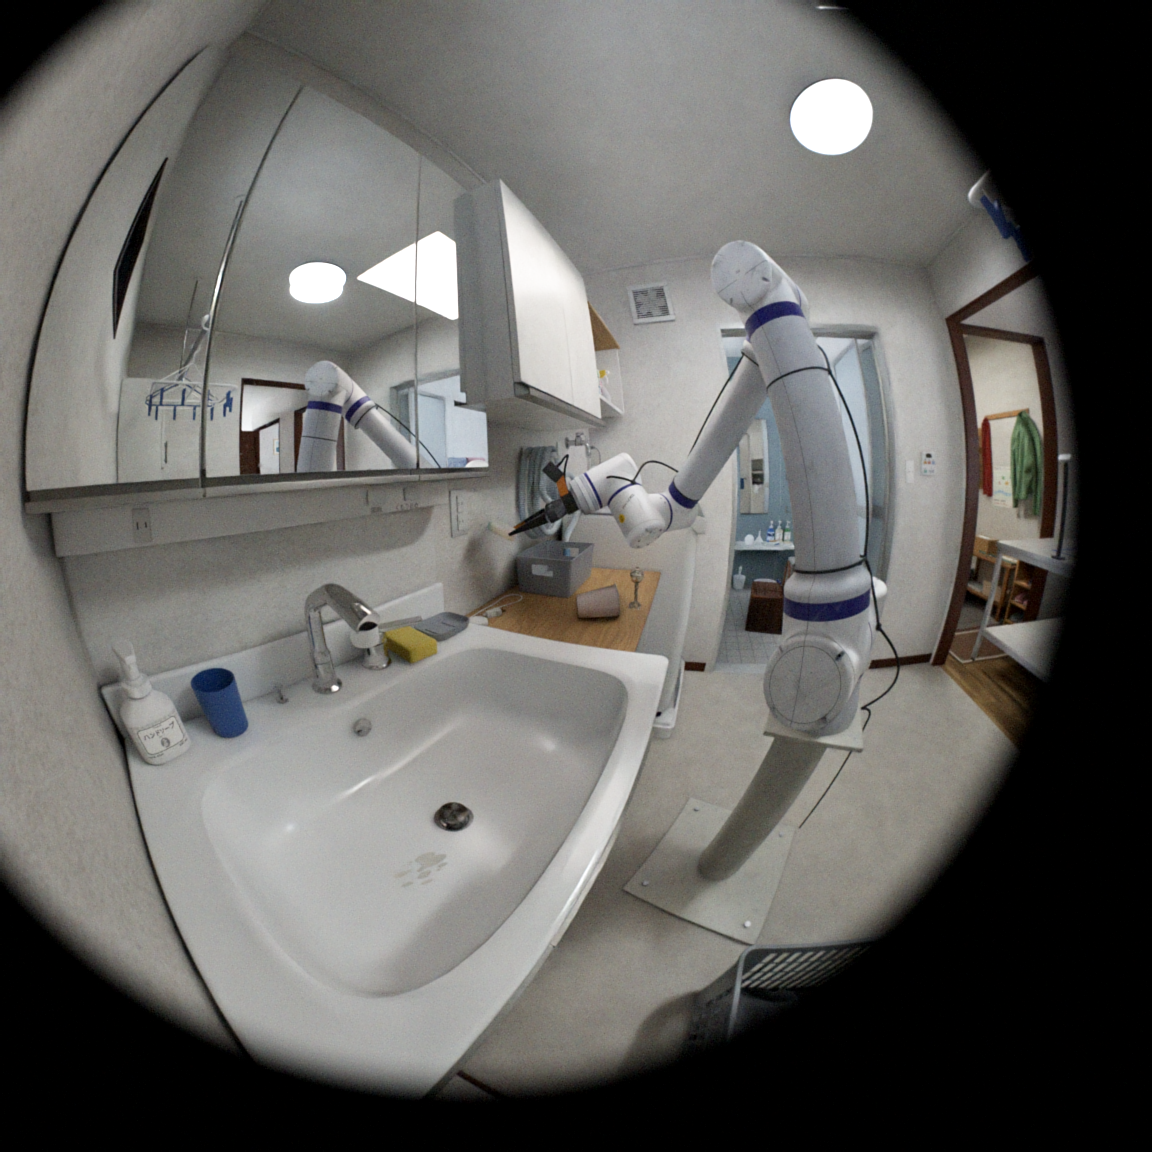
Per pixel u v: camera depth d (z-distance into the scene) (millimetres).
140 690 226
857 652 207
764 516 2480
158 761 204
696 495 695
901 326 606
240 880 116
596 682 520
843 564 252
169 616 339
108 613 258
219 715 302
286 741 341
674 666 1098
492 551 1042
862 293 743
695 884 340
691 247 1295
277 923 88
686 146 627
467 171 942
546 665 583
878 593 259
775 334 321
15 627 72
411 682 547
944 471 518
